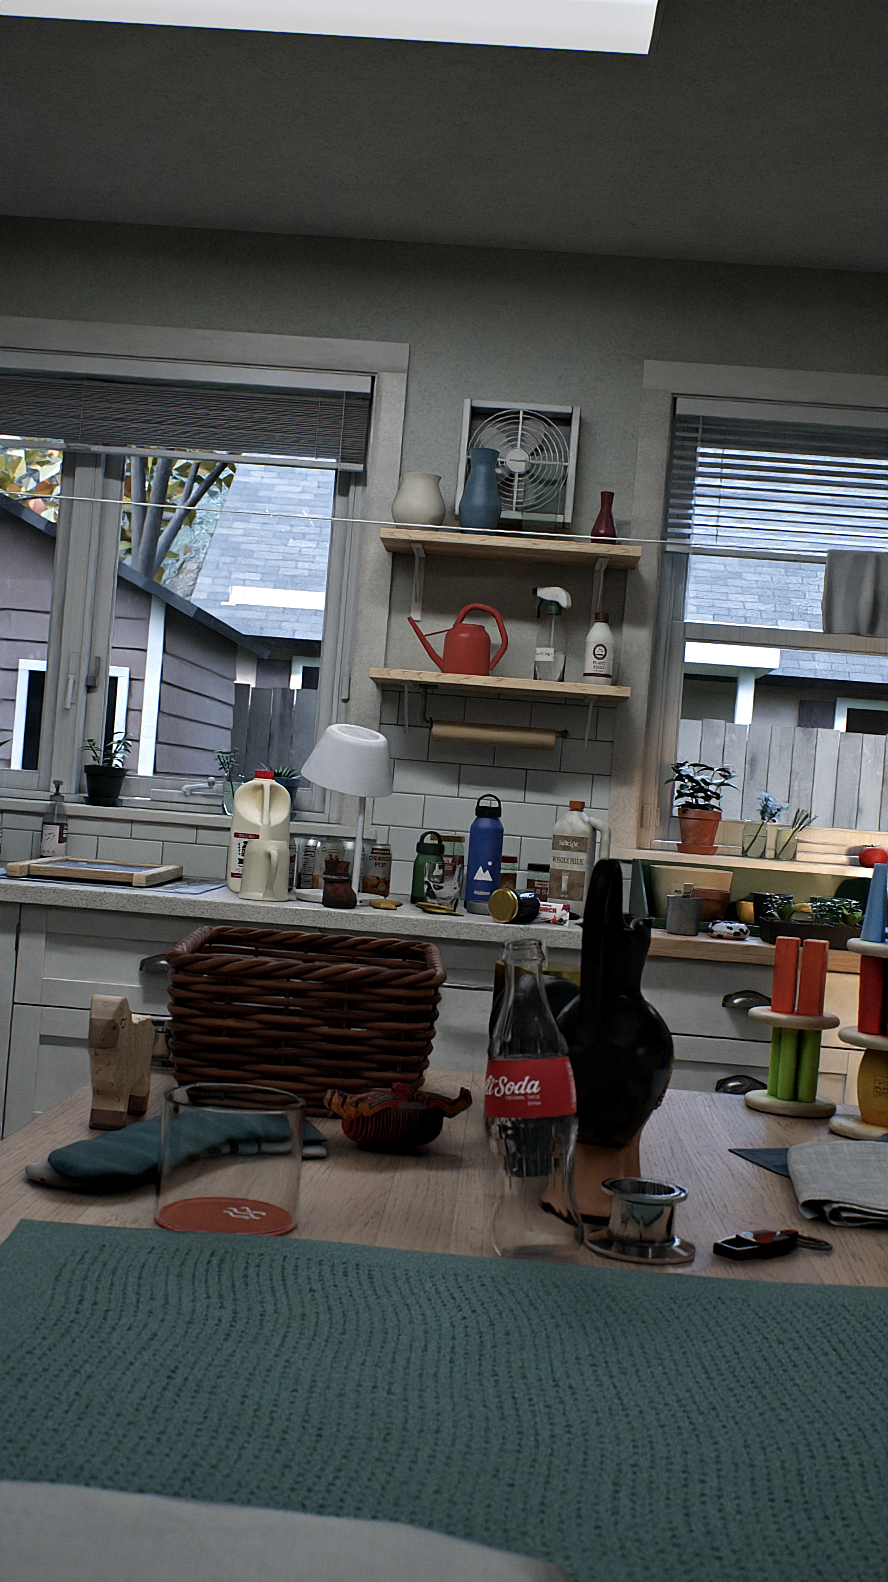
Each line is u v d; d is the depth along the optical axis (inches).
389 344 149.87
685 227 141.25
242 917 125.76
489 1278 33.48
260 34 111.02
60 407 152.45
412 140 127.06
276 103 122.14
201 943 54.78
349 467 151.02
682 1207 41.52
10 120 129.45
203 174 137.79
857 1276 36.44
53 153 135.74
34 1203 37.06
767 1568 21.57
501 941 124.95
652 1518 22.74
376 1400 26.40
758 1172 46.33
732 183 130.59
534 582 149.98
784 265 148.92
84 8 103.37
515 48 110.09
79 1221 35.89
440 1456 24.37
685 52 108.71
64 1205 37.09
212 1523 16.73
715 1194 43.22
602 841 137.45
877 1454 25.80
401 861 150.01
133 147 133.04
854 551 129.97
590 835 137.66
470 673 143.72
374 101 120.40
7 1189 38.08
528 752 149.58
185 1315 29.79
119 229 151.70
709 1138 50.63
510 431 149.98
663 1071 39.65
